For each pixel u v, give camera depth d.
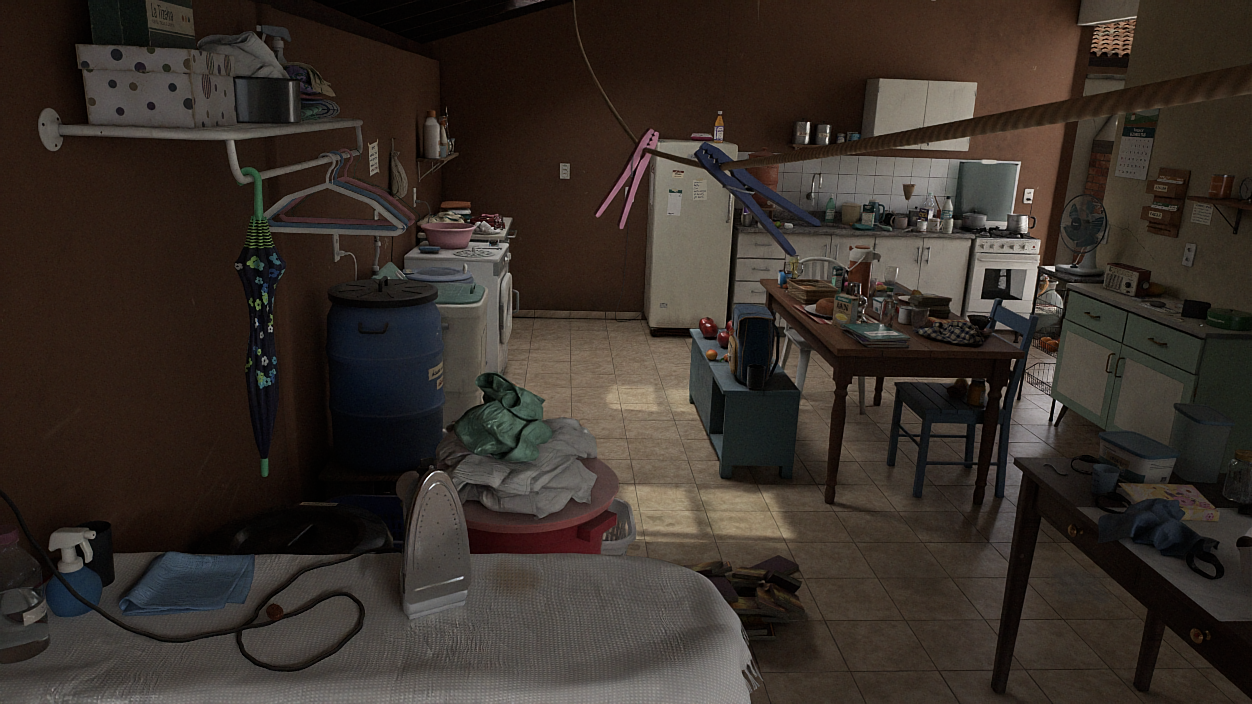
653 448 4.748
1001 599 3.391
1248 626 1.821
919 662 2.981
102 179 1.893
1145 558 2.087
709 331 5.157
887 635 3.128
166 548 2.233
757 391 4.275
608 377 5.947
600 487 2.526
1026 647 3.089
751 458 4.375
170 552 1.658
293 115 2.222
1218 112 4.548
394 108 5.109
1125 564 2.205
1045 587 3.491
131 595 1.521
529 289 7.429
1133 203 5.215
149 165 2.106
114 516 1.968
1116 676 2.947
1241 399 4.152
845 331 4.134
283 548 2.320
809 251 6.927
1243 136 4.378
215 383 2.531
